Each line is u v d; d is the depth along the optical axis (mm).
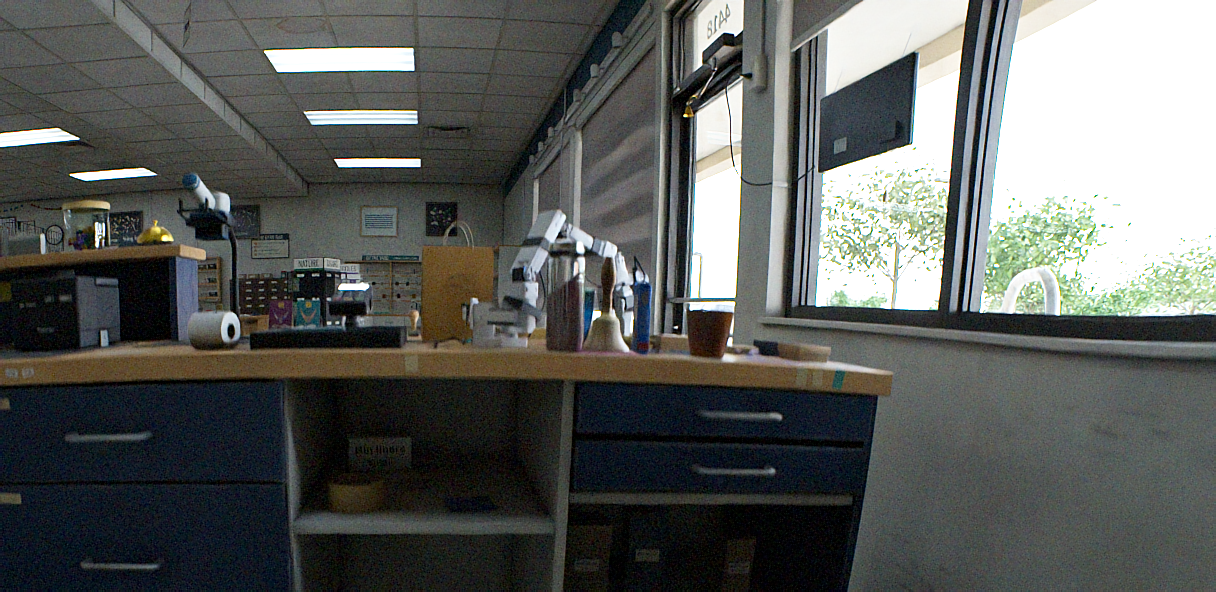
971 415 1339
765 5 2104
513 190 9611
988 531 1291
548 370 1044
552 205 6800
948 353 1405
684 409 1071
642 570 1456
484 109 6522
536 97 6044
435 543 1722
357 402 1620
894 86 1594
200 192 1165
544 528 1144
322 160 8940
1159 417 917
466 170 9682
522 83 5651
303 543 1220
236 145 7059
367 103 6323
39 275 1496
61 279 1151
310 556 1294
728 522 1706
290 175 9254
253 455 1061
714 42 2543
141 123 5890
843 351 1849
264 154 7657
